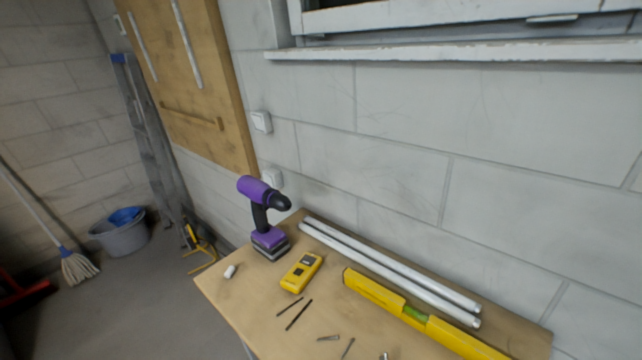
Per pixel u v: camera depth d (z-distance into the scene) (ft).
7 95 5.319
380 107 1.989
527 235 1.685
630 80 1.118
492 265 1.949
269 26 2.386
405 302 1.973
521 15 1.331
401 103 1.861
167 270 6.448
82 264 6.310
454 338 1.726
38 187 6.050
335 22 2.045
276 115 2.915
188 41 3.163
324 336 1.958
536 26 1.401
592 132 1.269
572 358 1.852
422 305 2.106
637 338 1.528
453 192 1.898
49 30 5.466
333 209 2.983
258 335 2.006
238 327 2.074
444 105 1.672
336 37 2.238
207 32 2.837
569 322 1.753
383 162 2.204
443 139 1.774
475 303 1.997
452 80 1.577
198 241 6.149
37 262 6.433
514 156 1.536
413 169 2.037
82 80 6.050
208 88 3.393
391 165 2.162
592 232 1.447
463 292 2.175
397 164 2.117
